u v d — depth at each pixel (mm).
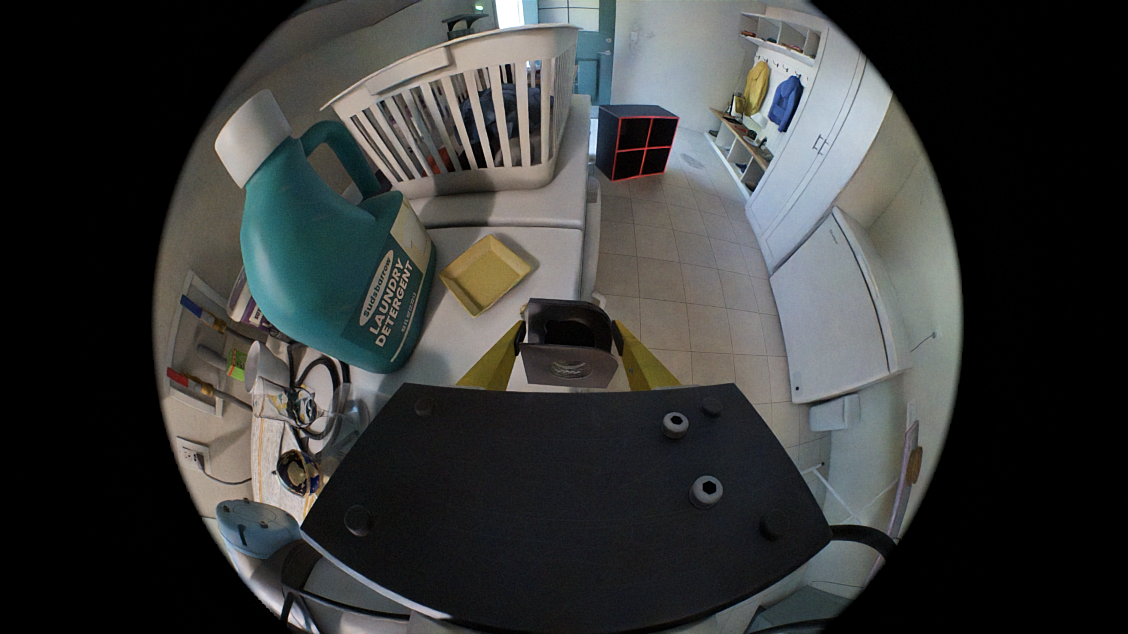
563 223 327
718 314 1313
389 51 355
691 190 1794
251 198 55
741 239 1562
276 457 166
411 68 134
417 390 62
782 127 1144
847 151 402
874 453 403
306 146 89
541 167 312
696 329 1282
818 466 803
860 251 509
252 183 52
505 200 346
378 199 199
